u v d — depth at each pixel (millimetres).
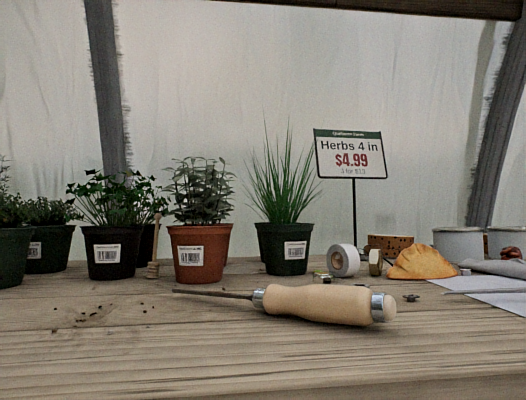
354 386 218
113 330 315
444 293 406
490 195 1172
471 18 1030
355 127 1102
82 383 214
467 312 362
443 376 227
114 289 497
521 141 1192
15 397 199
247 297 377
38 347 275
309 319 331
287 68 1017
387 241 828
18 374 228
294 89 1040
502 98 1091
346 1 952
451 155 1174
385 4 967
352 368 232
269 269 611
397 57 1043
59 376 224
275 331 309
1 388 210
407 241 827
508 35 1055
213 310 381
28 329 323
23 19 892
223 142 1066
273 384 213
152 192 633
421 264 550
